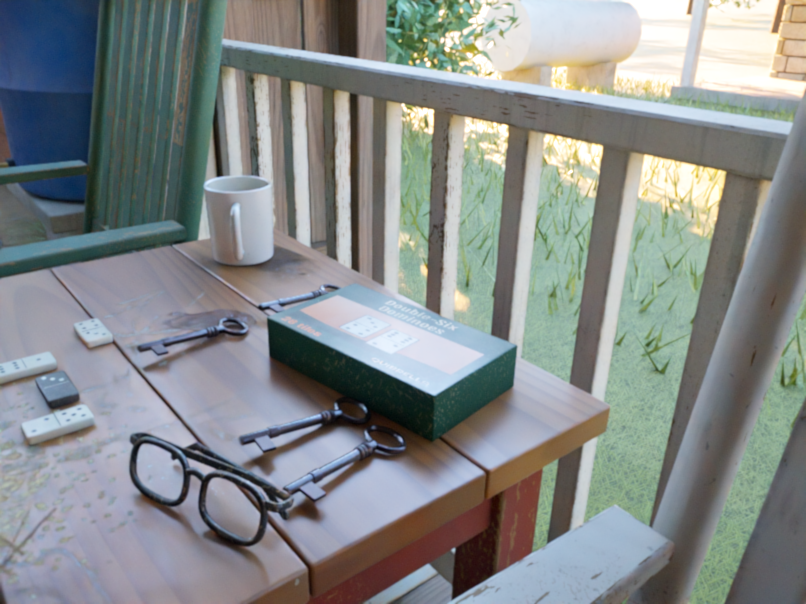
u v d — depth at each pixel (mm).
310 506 461
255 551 422
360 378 565
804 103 389
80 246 920
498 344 593
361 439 531
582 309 787
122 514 449
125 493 467
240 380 606
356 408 571
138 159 1201
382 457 511
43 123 1745
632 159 698
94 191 1356
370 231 1929
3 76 1747
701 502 439
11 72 1720
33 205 1866
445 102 852
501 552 622
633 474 1601
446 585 1270
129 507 455
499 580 413
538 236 3149
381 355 569
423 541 556
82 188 1806
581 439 572
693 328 683
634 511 1485
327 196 1160
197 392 587
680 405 716
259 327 703
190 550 422
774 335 407
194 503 460
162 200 1122
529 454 528
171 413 557
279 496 431
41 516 445
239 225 796
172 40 1062
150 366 625
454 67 4881
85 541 426
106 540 427
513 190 826
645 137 651
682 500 446
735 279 636
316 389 596
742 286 416
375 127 1009
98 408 560
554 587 409
